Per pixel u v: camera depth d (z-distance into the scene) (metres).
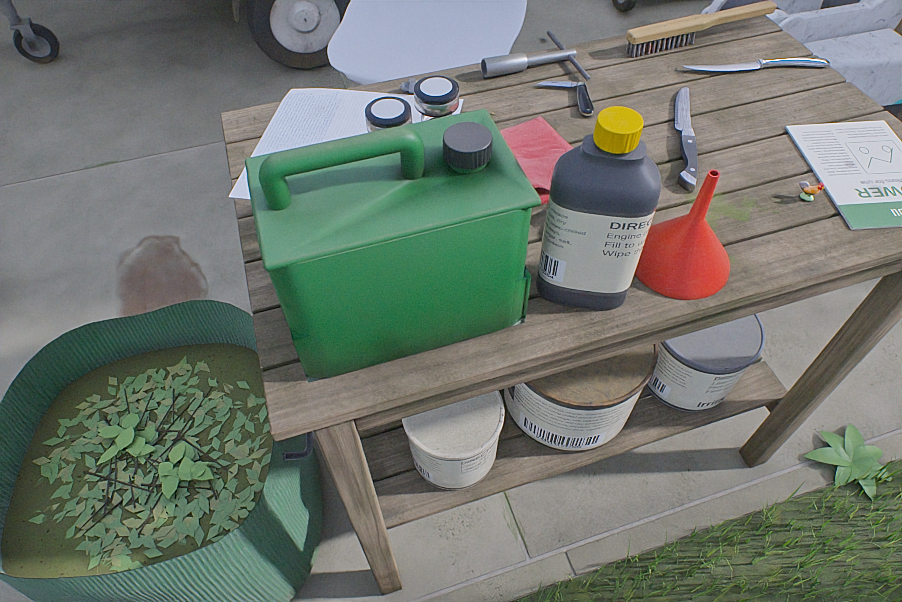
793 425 1.228
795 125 0.913
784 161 0.871
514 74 1.012
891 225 0.786
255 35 2.213
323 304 0.567
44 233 1.869
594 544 1.289
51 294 1.722
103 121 2.207
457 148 0.558
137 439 1.078
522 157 0.866
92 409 1.124
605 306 0.708
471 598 1.229
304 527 1.149
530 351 0.682
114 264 1.788
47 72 2.405
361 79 1.570
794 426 1.236
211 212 1.914
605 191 0.580
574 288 0.691
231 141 0.918
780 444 1.308
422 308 0.619
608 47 1.058
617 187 0.576
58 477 1.048
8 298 1.716
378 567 1.085
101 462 1.056
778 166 0.864
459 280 0.603
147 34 2.568
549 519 1.322
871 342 1.001
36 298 1.715
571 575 1.252
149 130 2.171
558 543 1.292
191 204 1.937
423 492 1.132
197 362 1.185
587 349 0.701
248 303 1.693
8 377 1.559
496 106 0.959
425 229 0.537
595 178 0.576
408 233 0.535
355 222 0.541
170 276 1.755
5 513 1.011
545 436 1.145
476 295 0.631
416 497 1.127
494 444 1.065
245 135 0.924
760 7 1.056
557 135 0.905
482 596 1.231
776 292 0.742
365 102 0.970
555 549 1.287
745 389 1.253
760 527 1.302
